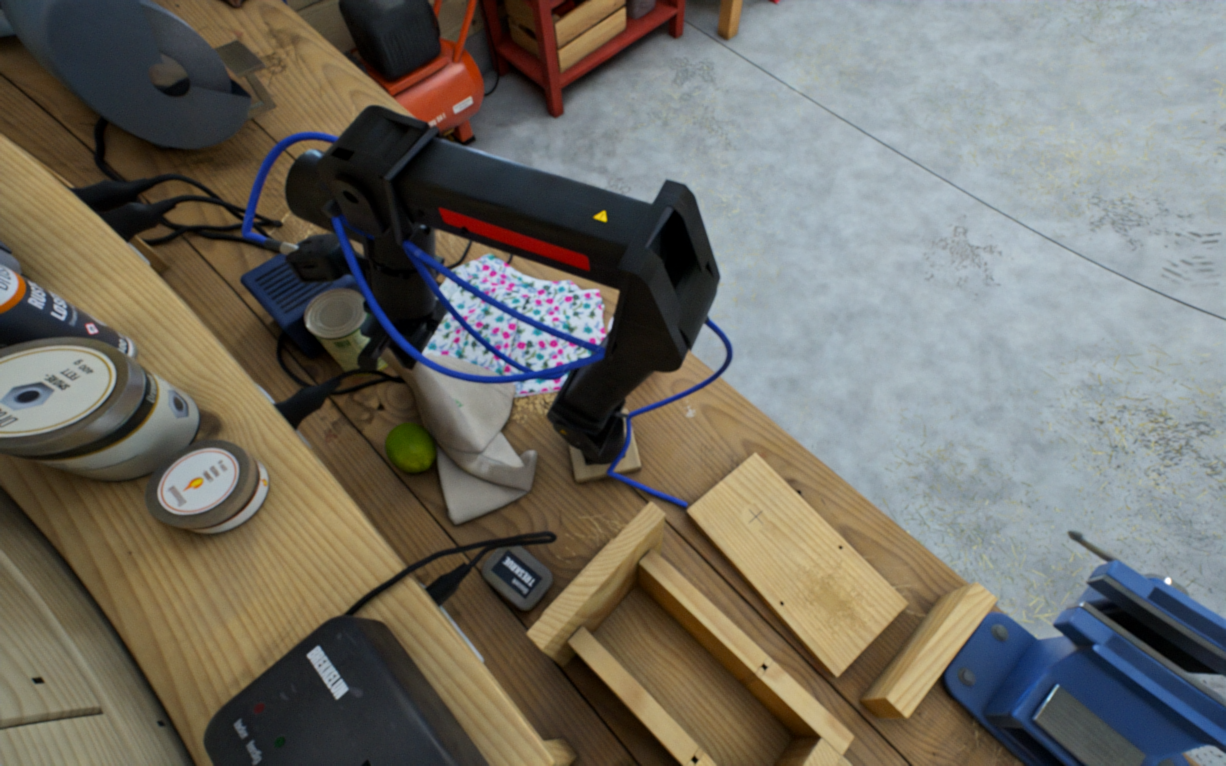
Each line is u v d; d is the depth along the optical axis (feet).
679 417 2.828
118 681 1.604
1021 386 6.223
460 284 1.675
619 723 2.284
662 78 8.296
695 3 8.968
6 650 1.479
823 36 8.621
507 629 2.428
